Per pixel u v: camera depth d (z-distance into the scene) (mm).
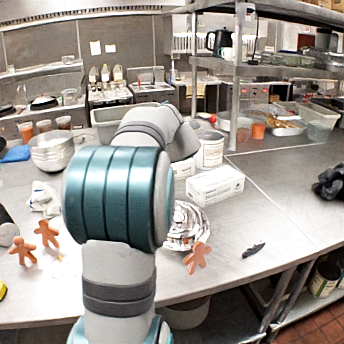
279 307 1334
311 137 1834
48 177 1373
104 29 3722
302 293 1398
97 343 221
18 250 778
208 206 1117
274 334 1301
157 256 873
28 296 708
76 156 232
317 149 1636
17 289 727
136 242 223
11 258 844
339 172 1094
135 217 210
